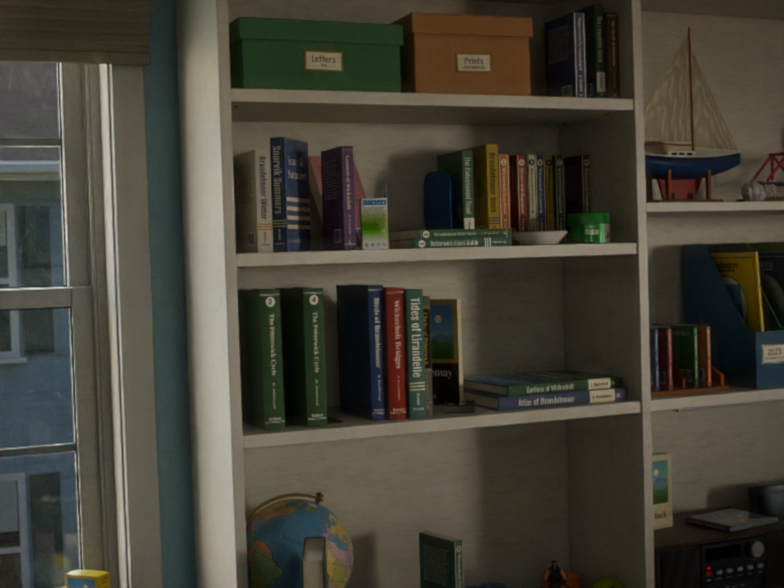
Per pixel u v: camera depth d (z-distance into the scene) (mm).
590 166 2446
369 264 2400
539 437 2553
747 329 2471
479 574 2505
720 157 2531
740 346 2493
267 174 2054
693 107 2533
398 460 2431
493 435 2512
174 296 2278
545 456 2560
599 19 2332
